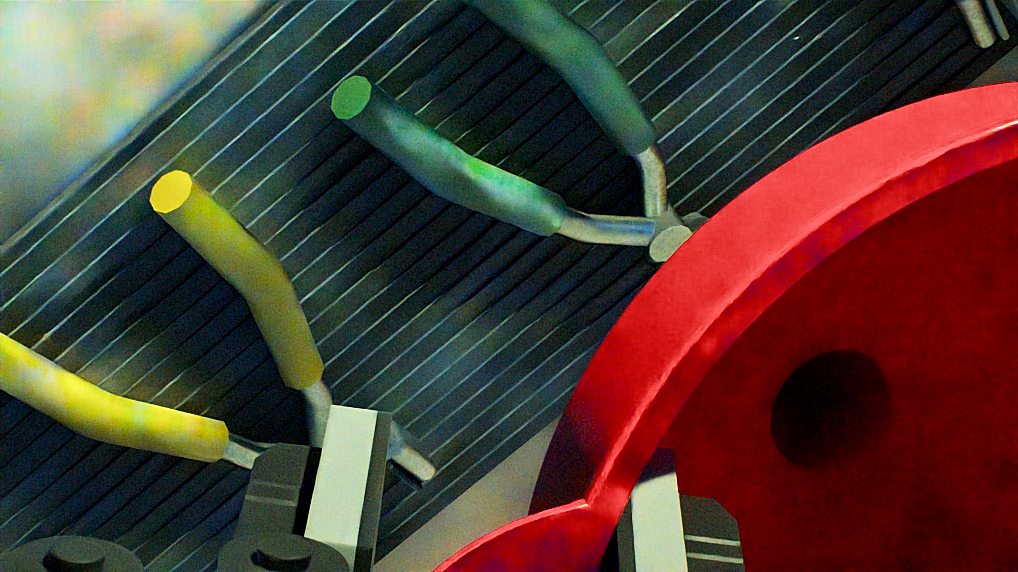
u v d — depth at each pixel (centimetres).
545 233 62.7
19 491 63.4
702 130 64.2
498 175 61.0
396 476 69.2
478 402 68.2
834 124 66.0
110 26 54.7
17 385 59.0
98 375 61.8
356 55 57.7
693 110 63.6
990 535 32.7
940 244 29.9
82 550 22.8
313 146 59.1
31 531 64.7
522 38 57.7
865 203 24.5
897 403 33.0
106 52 55.2
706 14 61.3
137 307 60.6
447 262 63.8
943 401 32.7
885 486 33.1
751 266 25.2
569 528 25.0
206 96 56.7
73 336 60.5
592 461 25.9
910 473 33.1
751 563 32.0
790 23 62.7
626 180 64.3
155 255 59.5
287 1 55.9
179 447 62.8
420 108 59.7
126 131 57.0
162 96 56.7
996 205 29.2
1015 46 66.8
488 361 67.1
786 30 62.8
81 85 55.6
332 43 57.2
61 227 57.7
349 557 24.1
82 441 63.0
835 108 65.5
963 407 32.6
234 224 58.6
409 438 66.9
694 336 24.6
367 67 58.0
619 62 61.2
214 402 64.1
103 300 59.9
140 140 57.0
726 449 31.5
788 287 24.6
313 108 58.2
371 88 57.4
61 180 57.3
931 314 31.6
